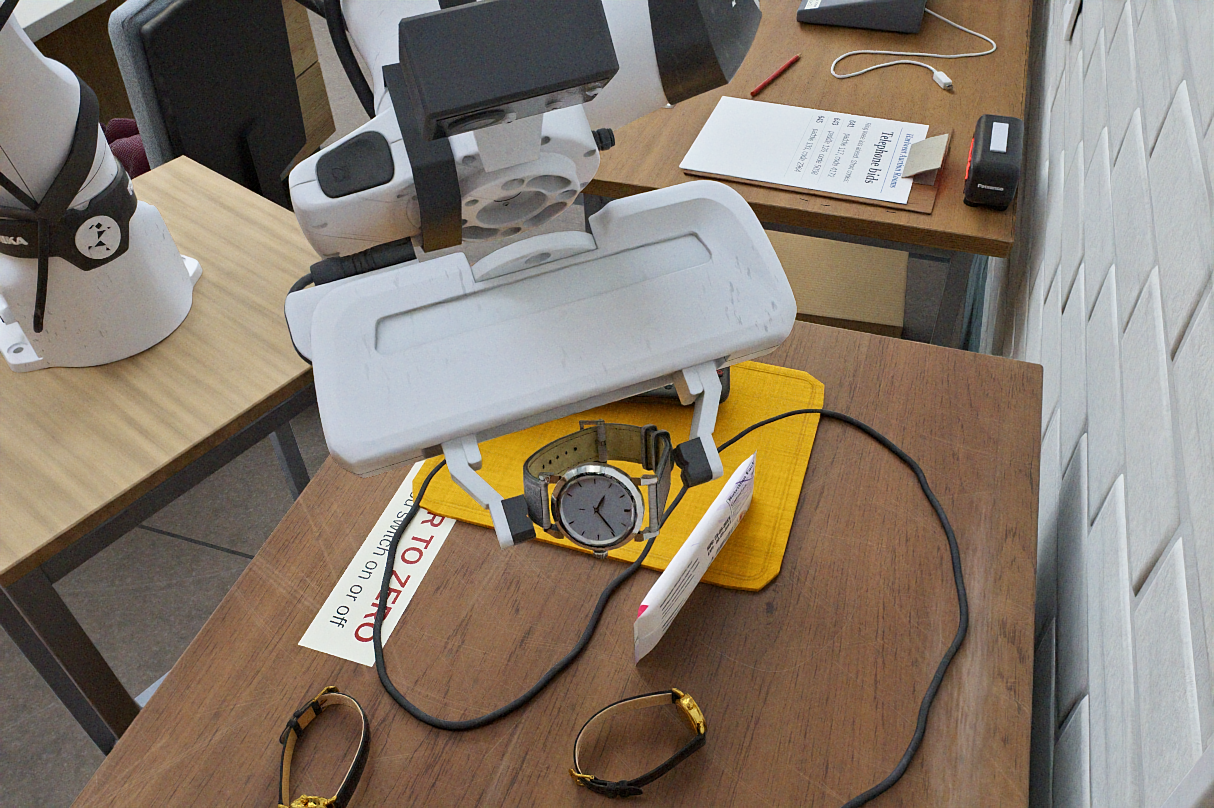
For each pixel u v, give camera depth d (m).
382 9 0.413
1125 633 0.526
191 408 0.814
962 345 2.081
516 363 0.396
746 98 1.452
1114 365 0.679
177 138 1.499
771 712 0.550
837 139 1.355
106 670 0.811
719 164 1.316
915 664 0.569
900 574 0.615
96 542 0.752
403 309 0.396
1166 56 0.715
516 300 0.405
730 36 0.479
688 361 0.406
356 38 0.433
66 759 1.527
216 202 1.046
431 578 0.624
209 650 0.591
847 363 0.759
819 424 0.712
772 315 0.412
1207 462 0.458
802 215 1.245
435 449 0.414
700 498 0.661
